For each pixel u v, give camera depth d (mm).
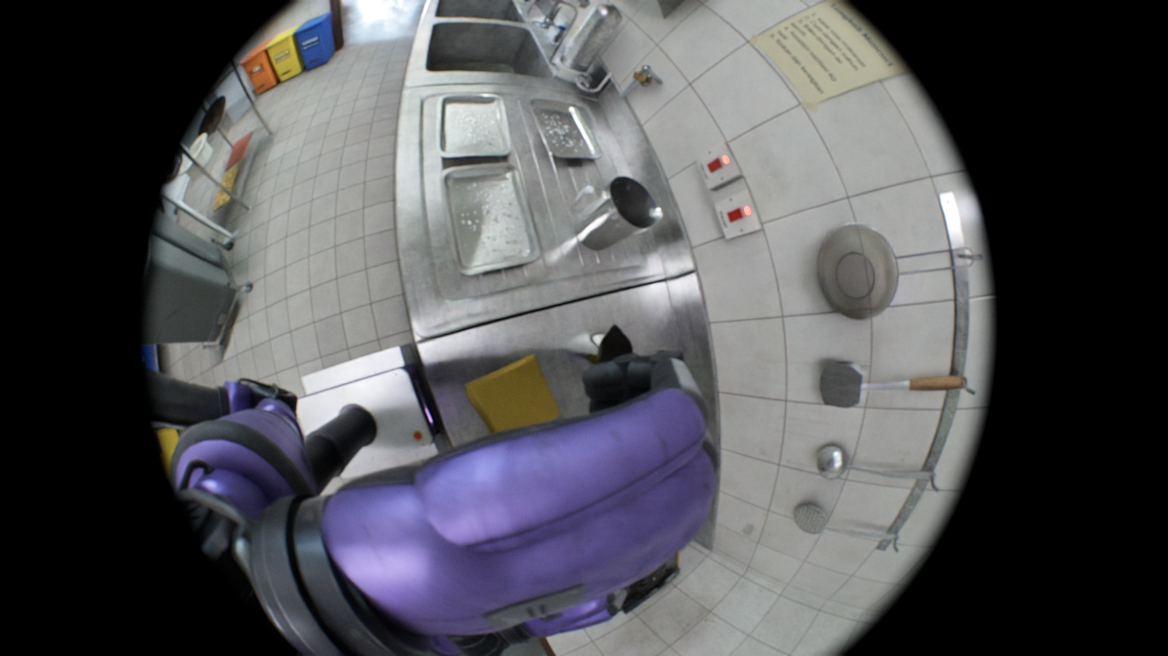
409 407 832
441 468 59
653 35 307
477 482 55
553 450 66
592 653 289
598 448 67
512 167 433
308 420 593
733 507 528
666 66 349
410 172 355
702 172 406
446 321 387
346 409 681
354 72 711
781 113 211
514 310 440
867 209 150
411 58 310
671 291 619
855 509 160
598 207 408
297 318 766
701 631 264
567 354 477
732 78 246
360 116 854
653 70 385
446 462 61
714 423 569
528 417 428
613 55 447
